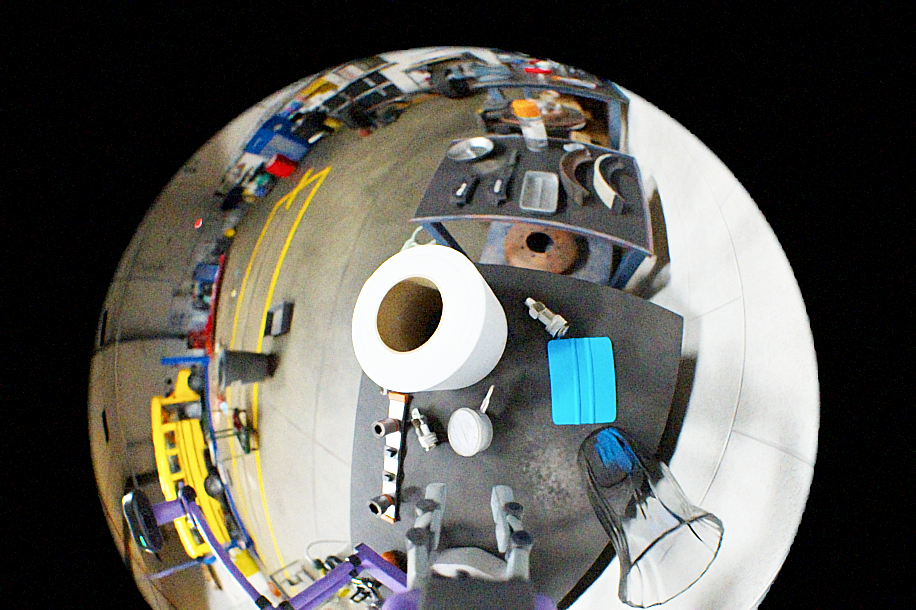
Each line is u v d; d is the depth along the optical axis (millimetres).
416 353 203
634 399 220
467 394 303
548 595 279
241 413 3108
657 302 443
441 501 137
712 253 139
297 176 2308
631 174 237
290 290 2069
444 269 185
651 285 485
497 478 298
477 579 53
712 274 161
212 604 2723
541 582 283
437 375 198
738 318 116
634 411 221
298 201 2123
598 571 347
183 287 3736
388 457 356
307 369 1958
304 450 2124
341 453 1854
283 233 2250
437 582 51
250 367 1935
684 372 291
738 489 93
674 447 279
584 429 249
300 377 2024
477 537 319
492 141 368
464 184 421
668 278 358
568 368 245
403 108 1121
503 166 383
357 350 233
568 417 251
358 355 234
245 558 6298
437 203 475
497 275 268
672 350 190
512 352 274
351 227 1618
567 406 250
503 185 384
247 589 132
